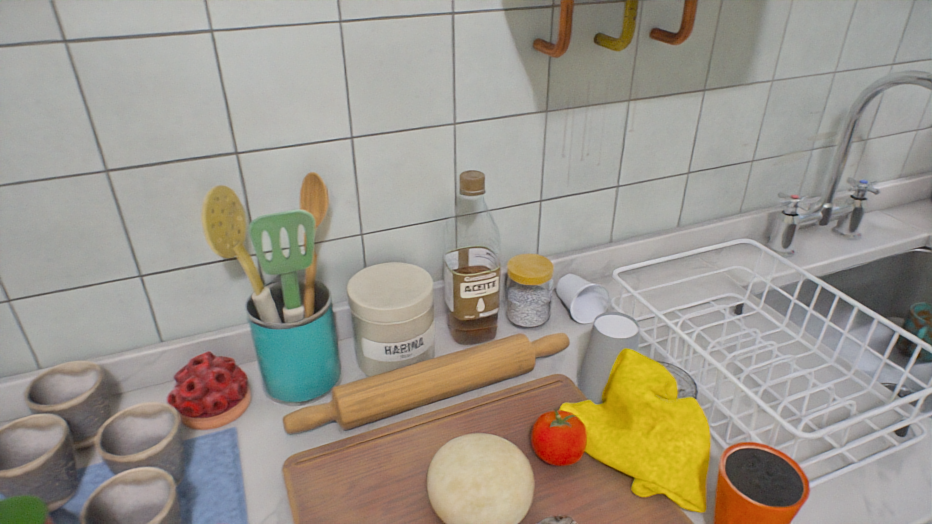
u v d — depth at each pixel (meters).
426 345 0.896
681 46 0.982
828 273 1.204
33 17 0.651
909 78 1.002
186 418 0.811
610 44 0.881
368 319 0.845
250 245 0.864
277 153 0.817
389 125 0.858
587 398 0.859
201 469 0.757
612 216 1.098
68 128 0.712
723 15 0.985
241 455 0.781
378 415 0.806
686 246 1.184
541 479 0.724
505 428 0.792
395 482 0.721
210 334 0.896
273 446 0.793
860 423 0.825
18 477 0.649
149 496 0.660
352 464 0.743
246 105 0.774
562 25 0.805
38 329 0.807
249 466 0.766
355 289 0.872
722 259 1.190
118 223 0.782
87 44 0.680
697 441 0.712
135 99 0.724
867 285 1.271
